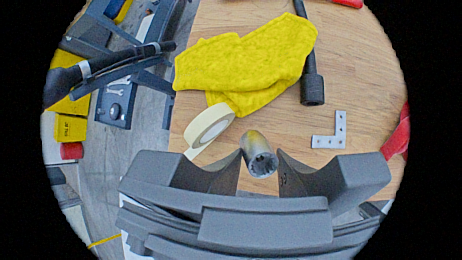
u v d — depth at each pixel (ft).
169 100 4.019
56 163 4.535
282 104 0.735
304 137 0.695
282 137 0.726
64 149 4.621
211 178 0.222
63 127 4.365
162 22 3.452
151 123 4.355
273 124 0.743
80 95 0.887
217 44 0.777
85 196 5.819
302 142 0.696
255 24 0.797
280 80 0.672
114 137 4.899
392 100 0.531
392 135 0.486
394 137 0.470
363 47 0.597
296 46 0.602
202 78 0.752
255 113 0.771
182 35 4.287
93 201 5.487
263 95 0.682
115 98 2.008
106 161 5.036
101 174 5.162
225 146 0.803
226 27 0.848
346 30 0.631
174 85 0.866
